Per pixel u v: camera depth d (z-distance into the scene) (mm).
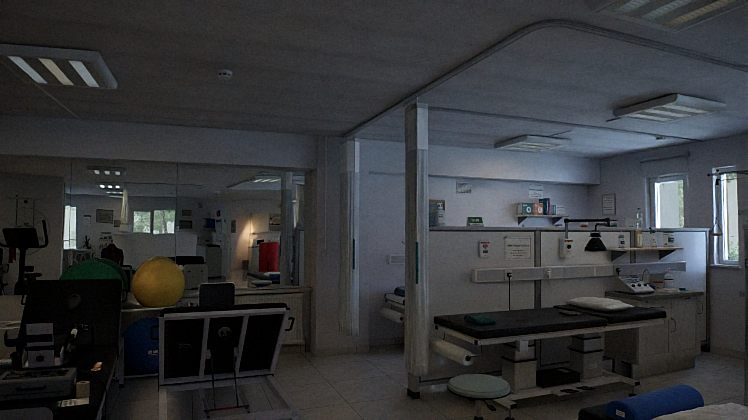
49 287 3718
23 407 2236
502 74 3295
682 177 5826
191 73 3285
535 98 3879
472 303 4207
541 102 3996
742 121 4497
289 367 4894
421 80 3450
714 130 4933
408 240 3884
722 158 5289
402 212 6078
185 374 2871
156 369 4433
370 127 5031
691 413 2098
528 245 4441
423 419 3533
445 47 2820
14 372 2440
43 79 3130
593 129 5013
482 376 2893
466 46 2800
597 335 4065
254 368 3043
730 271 5178
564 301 4583
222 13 2368
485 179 6469
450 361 4107
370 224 5915
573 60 2995
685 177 5786
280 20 2458
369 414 3632
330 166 5488
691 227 5637
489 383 2755
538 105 4093
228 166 5267
